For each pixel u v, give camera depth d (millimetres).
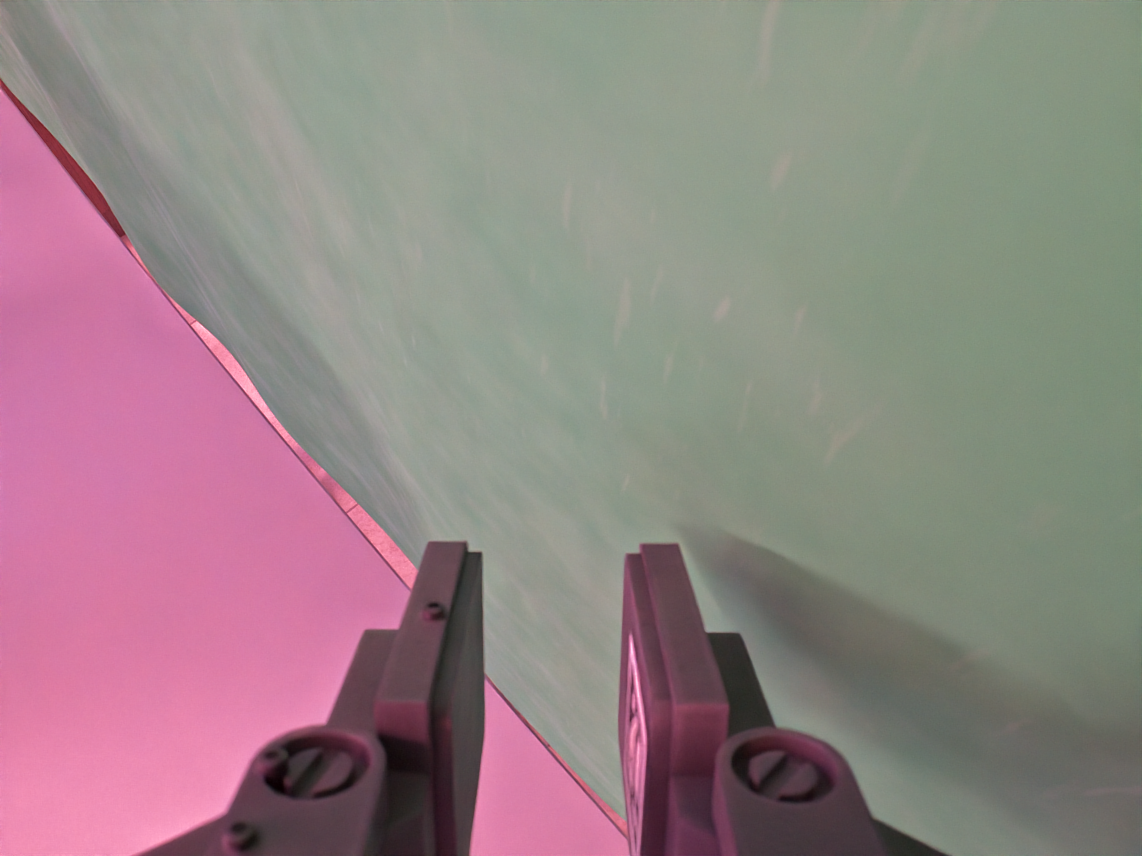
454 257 132
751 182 75
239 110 196
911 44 56
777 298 83
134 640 453
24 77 548
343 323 233
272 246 259
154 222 443
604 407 128
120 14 228
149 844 407
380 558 481
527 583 238
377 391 244
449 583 105
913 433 81
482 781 429
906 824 150
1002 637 92
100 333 541
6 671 441
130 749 427
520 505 193
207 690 443
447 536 285
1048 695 93
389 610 467
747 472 109
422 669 87
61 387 522
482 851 413
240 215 268
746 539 121
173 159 289
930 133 59
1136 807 94
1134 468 64
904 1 54
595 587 192
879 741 134
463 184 115
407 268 151
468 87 99
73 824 408
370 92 118
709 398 104
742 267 84
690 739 83
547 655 285
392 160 127
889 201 65
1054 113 51
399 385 210
